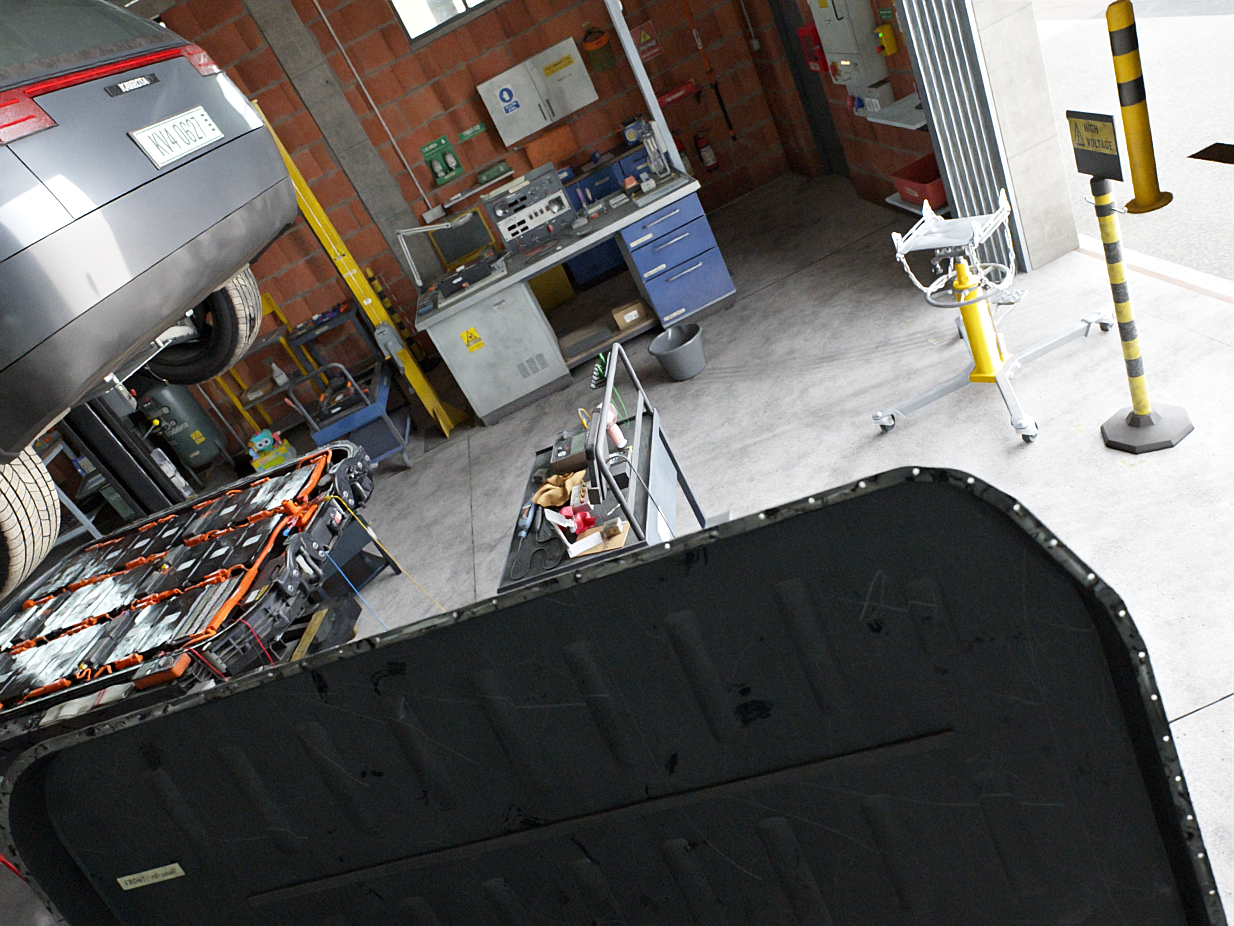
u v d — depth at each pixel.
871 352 4.643
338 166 7.279
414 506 5.558
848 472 3.869
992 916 1.512
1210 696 2.363
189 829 1.739
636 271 5.859
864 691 1.400
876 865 1.514
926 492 1.270
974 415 3.812
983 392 3.921
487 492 5.268
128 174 2.653
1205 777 2.202
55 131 2.494
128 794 1.738
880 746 1.425
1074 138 2.862
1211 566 2.688
